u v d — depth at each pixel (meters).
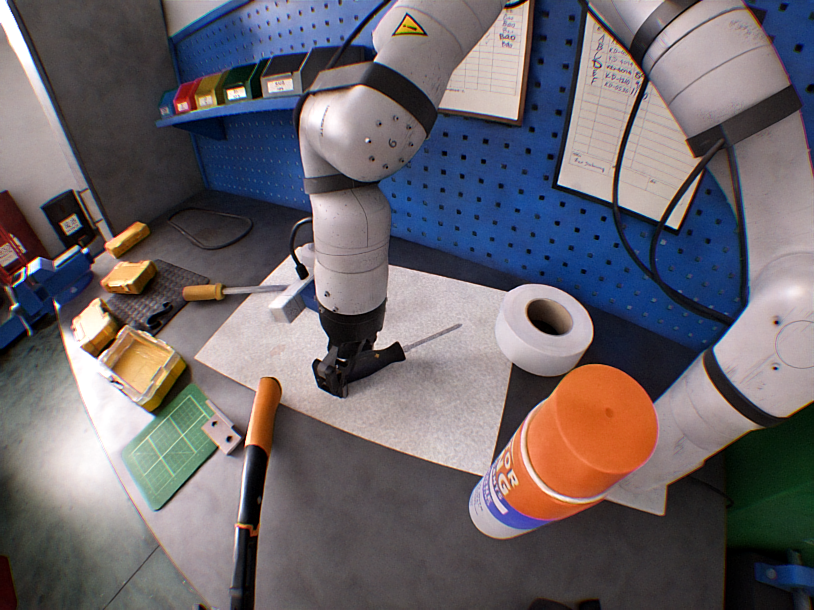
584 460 0.128
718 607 0.173
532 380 0.446
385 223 0.256
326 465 0.356
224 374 0.446
